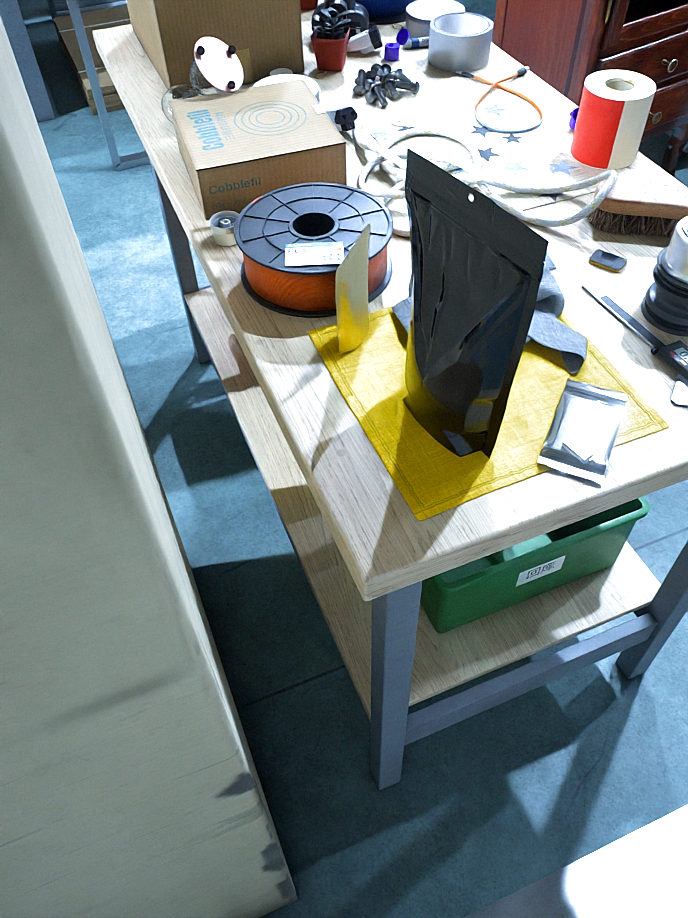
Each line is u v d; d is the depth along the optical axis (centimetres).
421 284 70.2
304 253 89.1
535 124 120.6
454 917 124.6
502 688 126.1
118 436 36.0
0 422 32.0
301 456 77.9
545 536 143.1
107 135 272.2
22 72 294.2
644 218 100.8
